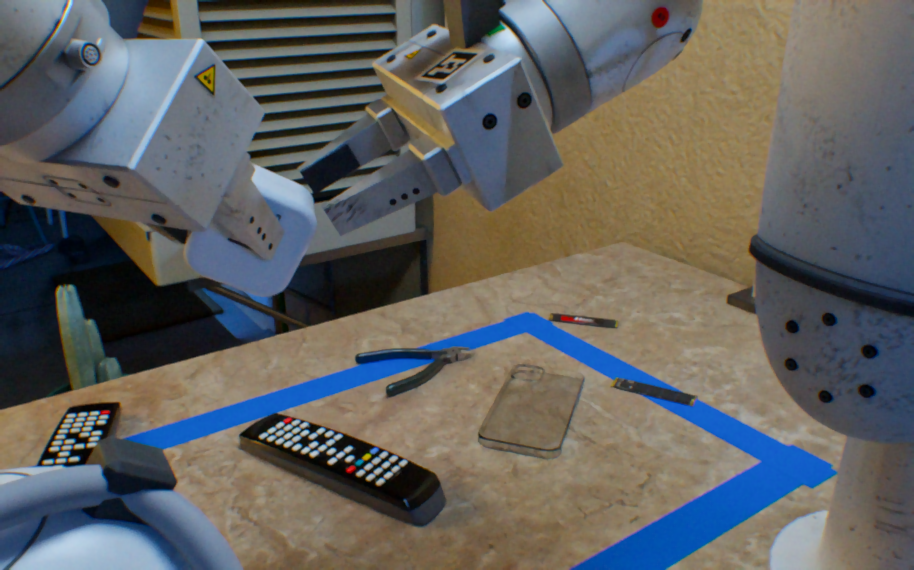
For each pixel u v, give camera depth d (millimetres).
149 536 125
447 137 384
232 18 1338
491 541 579
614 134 1221
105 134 301
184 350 2597
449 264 1703
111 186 303
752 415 737
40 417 743
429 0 1610
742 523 597
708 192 1100
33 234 3722
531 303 979
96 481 120
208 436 711
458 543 577
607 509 612
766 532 587
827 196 228
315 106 1473
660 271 1077
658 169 1164
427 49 438
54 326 2778
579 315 945
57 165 309
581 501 621
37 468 134
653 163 1170
